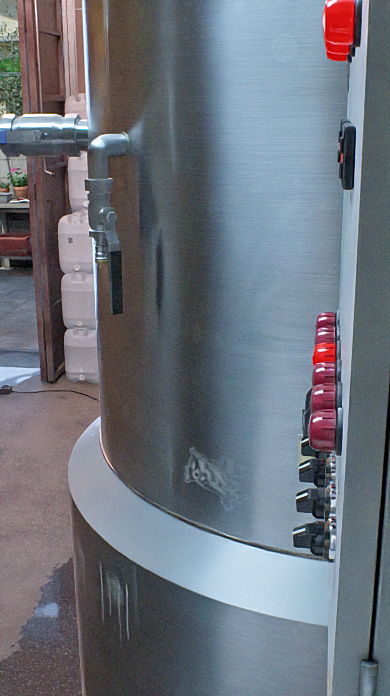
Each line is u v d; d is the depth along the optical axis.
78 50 5.302
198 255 1.040
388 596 0.420
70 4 5.200
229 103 0.956
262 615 1.058
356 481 0.404
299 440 0.788
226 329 1.042
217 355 1.061
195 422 1.115
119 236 1.165
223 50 0.942
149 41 1.015
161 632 1.172
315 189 0.937
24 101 4.859
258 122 0.943
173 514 1.188
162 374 1.140
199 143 0.995
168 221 1.062
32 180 5.001
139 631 1.212
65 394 5.218
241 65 0.935
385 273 0.370
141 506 1.238
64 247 5.112
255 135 0.949
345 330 0.507
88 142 1.285
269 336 1.013
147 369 1.166
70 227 5.063
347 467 0.402
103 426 1.385
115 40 1.078
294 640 1.051
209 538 1.142
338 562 0.439
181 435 1.140
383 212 0.362
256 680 1.093
